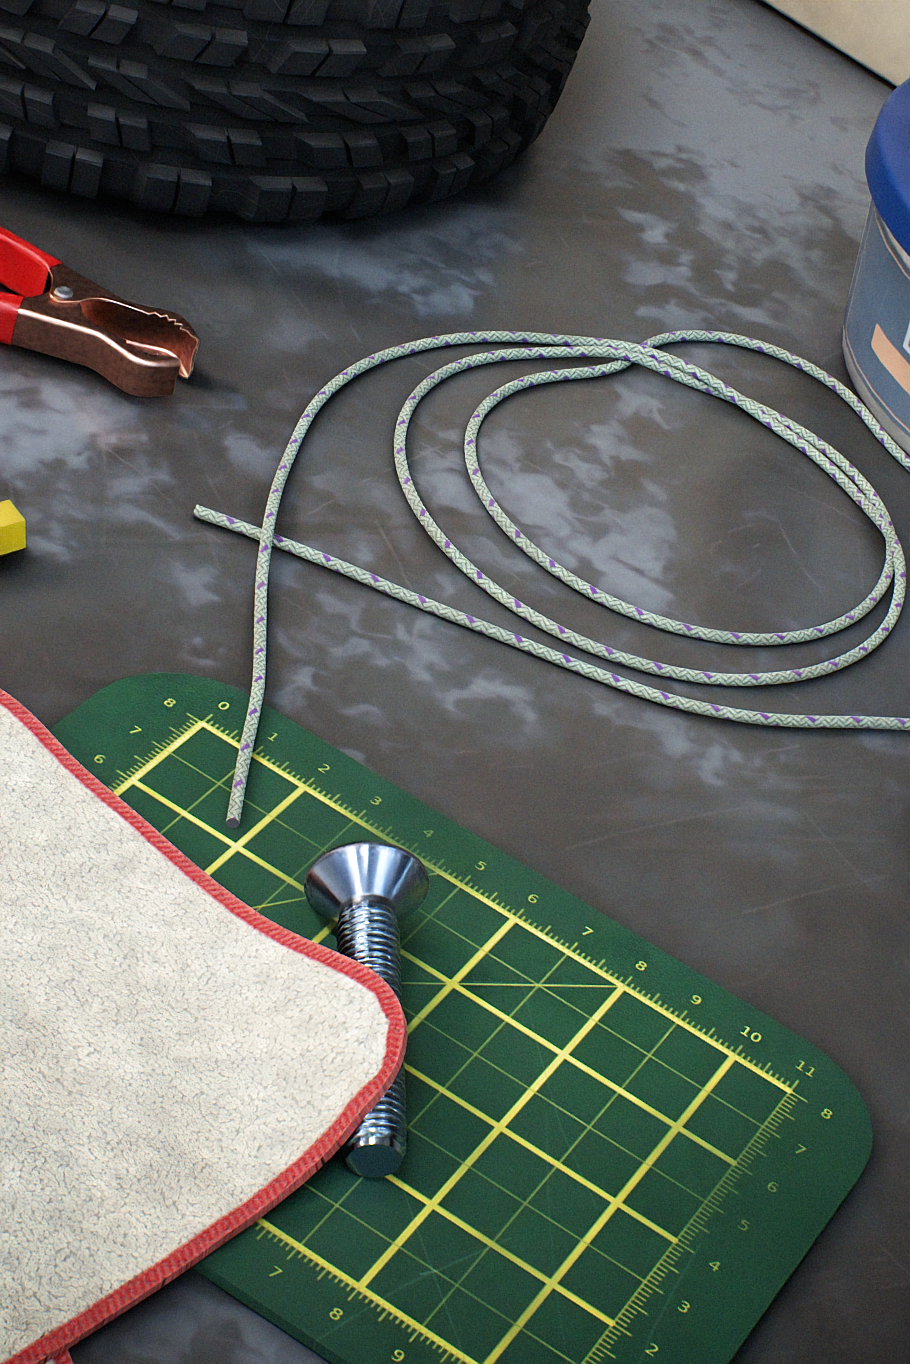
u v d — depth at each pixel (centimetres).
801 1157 63.2
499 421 80.9
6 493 73.1
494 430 80.6
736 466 82.3
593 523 78.6
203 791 66.7
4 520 70.5
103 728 67.3
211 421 77.5
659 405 83.6
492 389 82.0
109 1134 58.3
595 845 69.3
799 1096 64.5
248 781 67.3
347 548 75.1
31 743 65.9
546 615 75.2
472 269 86.2
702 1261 60.3
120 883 63.5
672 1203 61.3
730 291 89.1
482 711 71.8
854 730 75.0
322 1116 59.3
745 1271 60.4
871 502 82.5
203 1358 55.8
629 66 97.9
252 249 84.0
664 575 77.7
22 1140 57.5
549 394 82.5
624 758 71.9
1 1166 56.9
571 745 71.7
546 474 79.7
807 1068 65.2
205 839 65.5
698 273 89.4
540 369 83.3
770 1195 62.2
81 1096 58.9
